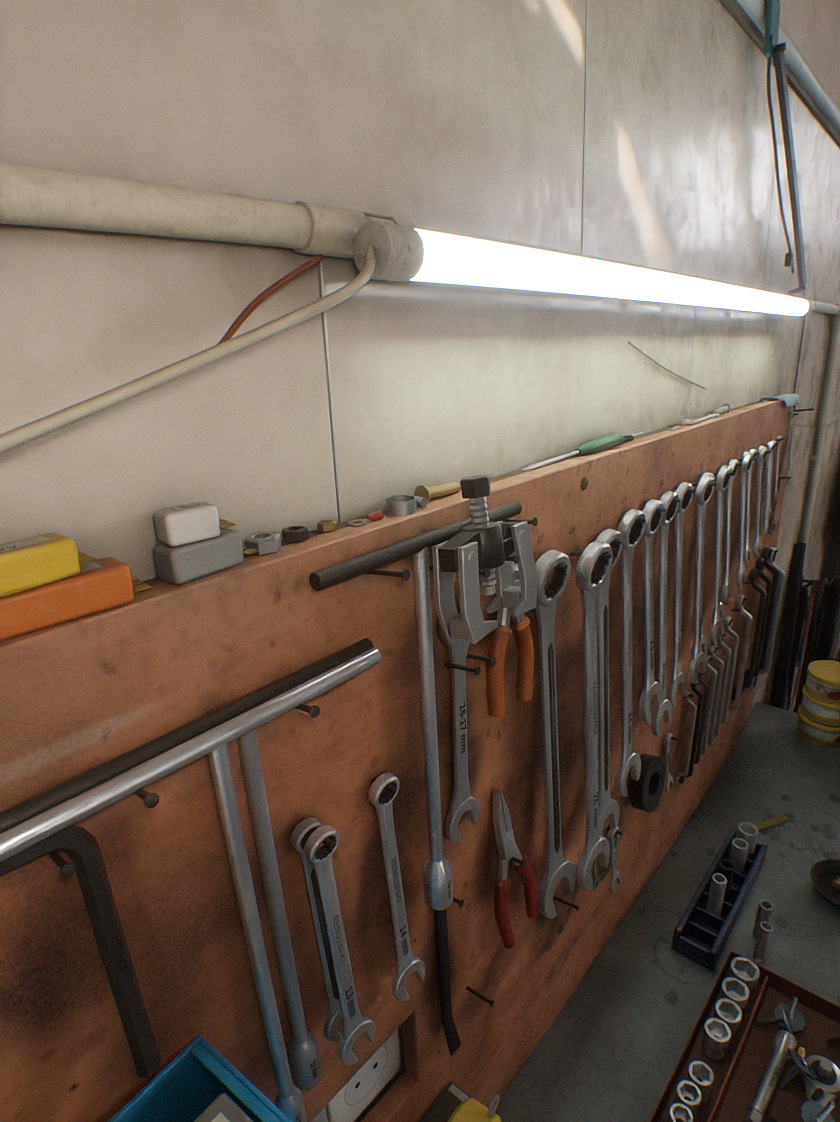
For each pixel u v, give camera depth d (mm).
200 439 309
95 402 219
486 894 571
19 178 213
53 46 229
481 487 382
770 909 862
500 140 434
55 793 244
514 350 494
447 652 450
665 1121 672
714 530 891
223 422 317
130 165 260
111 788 245
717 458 841
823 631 2342
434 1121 557
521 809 590
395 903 438
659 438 674
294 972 366
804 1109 652
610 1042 761
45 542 244
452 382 445
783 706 1626
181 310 289
